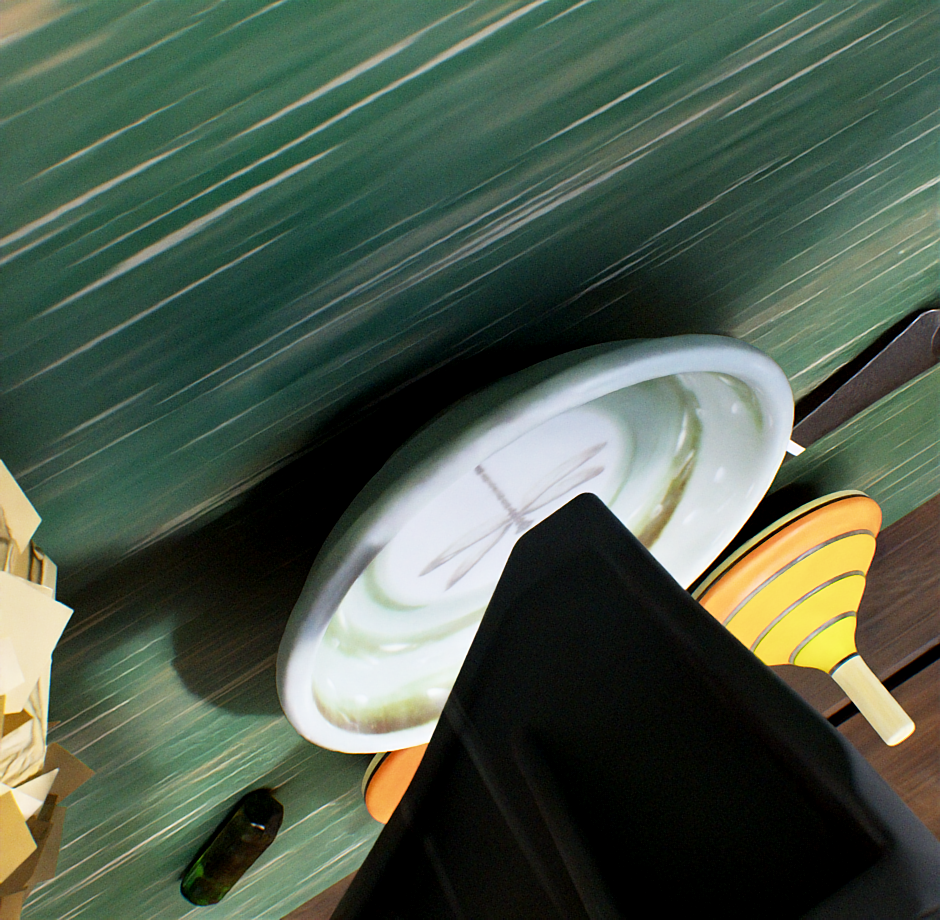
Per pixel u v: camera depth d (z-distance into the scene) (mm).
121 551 173
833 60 176
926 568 640
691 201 184
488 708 138
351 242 151
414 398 183
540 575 149
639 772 122
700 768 119
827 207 206
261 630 210
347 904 119
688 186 180
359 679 210
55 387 143
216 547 185
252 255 144
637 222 180
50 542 163
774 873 107
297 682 177
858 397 259
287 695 180
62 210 125
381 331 167
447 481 159
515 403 159
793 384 252
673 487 226
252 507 182
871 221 218
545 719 133
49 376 141
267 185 137
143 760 223
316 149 137
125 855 249
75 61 114
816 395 262
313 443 178
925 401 300
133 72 118
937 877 84
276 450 175
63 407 146
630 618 137
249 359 157
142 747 219
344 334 164
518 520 211
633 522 231
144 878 263
